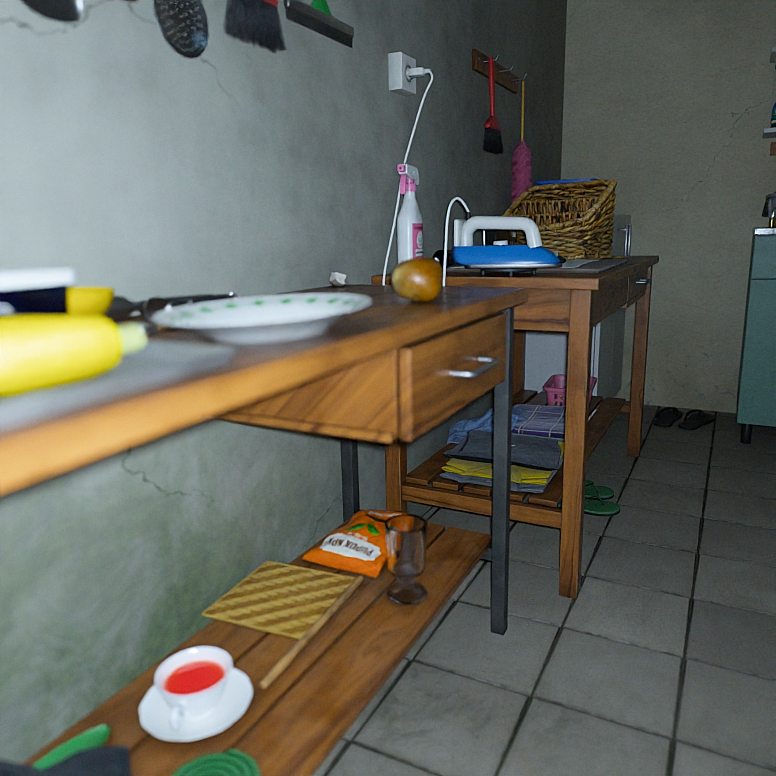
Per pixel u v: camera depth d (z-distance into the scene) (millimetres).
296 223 1350
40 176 851
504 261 1507
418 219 1625
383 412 886
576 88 3142
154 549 1079
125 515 1020
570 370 1470
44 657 915
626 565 1732
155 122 1008
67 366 503
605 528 1959
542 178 2963
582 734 1157
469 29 2072
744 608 1529
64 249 890
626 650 1384
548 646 1403
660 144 3028
